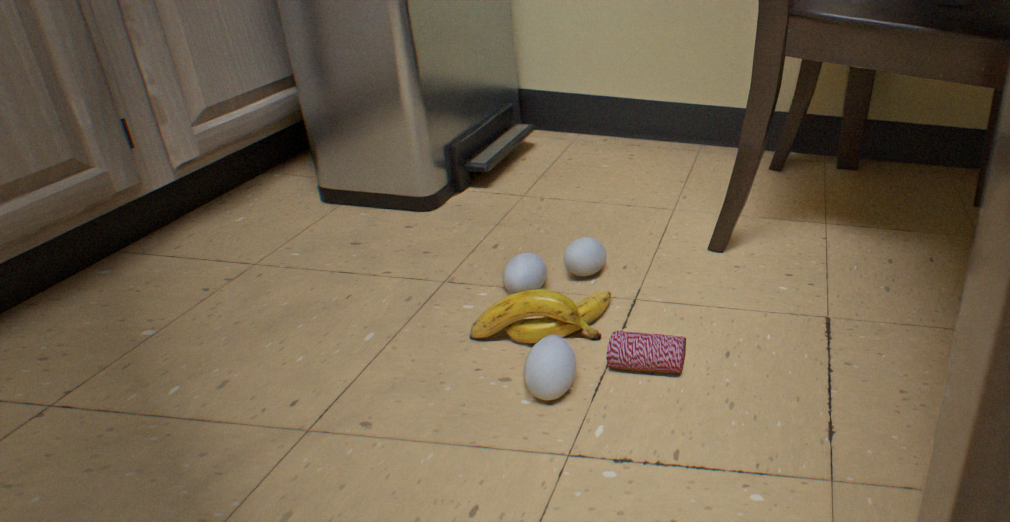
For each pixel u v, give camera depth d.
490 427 0.789
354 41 1.108
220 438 0.746
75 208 0.897
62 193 0.880
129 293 0.961
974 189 1.519
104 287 0.969
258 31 1.174
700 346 0.951
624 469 0.750
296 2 1.087
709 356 0.933
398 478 0.717
